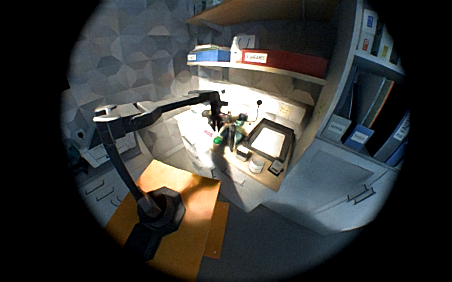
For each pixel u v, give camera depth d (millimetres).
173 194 325
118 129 110
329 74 358
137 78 690
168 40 791
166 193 321
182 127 742
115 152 121
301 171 422
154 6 523
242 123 700
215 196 356
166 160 1241
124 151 486
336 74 271
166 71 903
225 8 369
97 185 283
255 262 377
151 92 857
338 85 240
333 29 308
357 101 261
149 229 165
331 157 310
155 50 730
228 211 793
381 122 201
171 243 170
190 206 303
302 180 438
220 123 460
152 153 1033
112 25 351
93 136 361
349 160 255
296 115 571
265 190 394
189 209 292
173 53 904
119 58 512
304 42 421
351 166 256
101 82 452
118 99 605
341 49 238
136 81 697
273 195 636
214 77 973
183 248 166
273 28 486
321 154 337
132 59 607
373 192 166
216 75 930
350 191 263
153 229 178
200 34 870
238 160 457
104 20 281
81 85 312
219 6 350
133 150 521
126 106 156
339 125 281
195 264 128
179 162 1256
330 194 345
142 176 361
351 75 224
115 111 125
